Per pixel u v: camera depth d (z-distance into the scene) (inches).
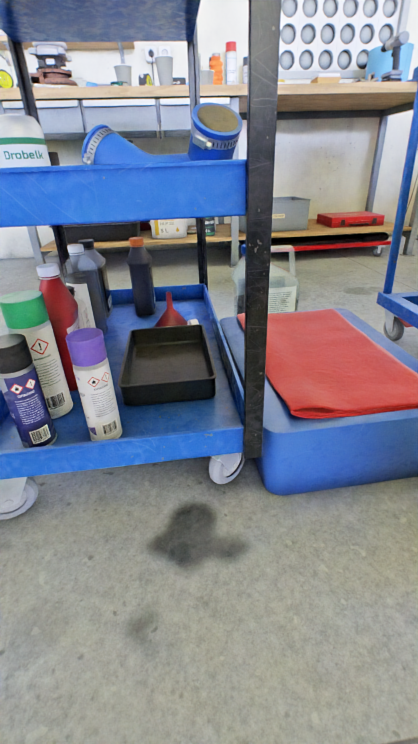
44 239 97.28
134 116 65.60
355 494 24.45
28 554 21.37
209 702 15.17
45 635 17.58
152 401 26.18
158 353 33.53
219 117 17.99
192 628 17.64
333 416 22.08
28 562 20.93
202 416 24.96
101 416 21.73
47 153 23.83
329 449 22.43
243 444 21.29
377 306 56.23
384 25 86.40
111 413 22.10
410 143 36.94
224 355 30.83
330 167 97.58
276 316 36.43
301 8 81.89
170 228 78.36
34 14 27.83
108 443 20.00
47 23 29.58
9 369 19.52
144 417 25.08
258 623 17.74
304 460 22.68
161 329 34.43
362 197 102.41
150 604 18.68
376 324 50.00
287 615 18.01
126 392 25.53
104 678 16.01
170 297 36.97
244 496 24.61
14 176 13.55
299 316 36.52
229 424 24.08
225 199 14.86
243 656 16.56
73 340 19.47
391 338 44.77
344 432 21.72
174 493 25.04
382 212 105.15
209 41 81.74
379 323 50.27
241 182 14.63
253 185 14.31
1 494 22.12
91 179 13.92
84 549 21.53
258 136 13.52
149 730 14.47
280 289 41.53
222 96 65.63
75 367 20.32
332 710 14.82
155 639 17.28
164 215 14.86
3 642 17.38
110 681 15.91
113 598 19.00
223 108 18.39
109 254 98.70
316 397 22.85
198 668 16.22
